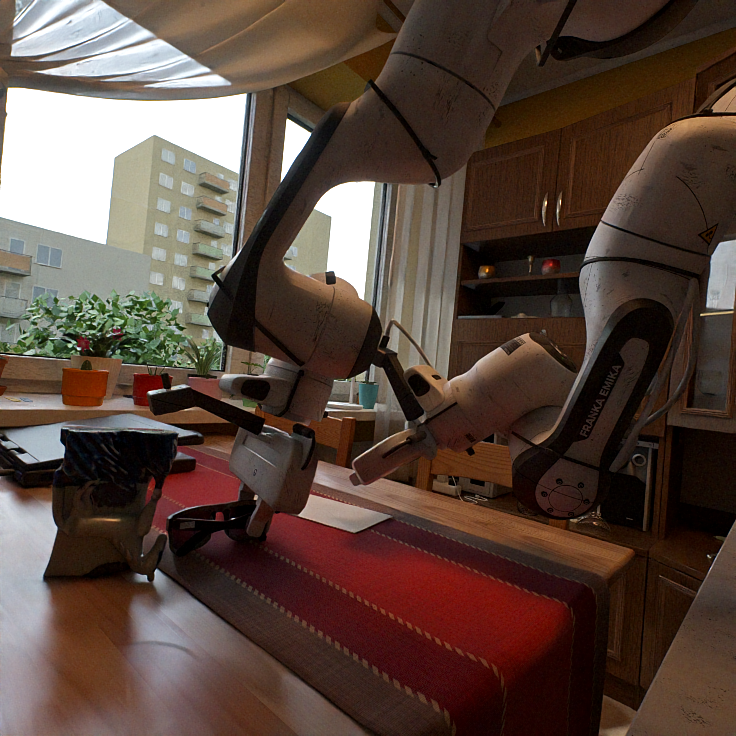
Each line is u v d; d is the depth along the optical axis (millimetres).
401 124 398
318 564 522
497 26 371
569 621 463
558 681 443
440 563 559
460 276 2173
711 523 1767
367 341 482
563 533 733
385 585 486
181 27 1152
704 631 390
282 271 464
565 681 460
